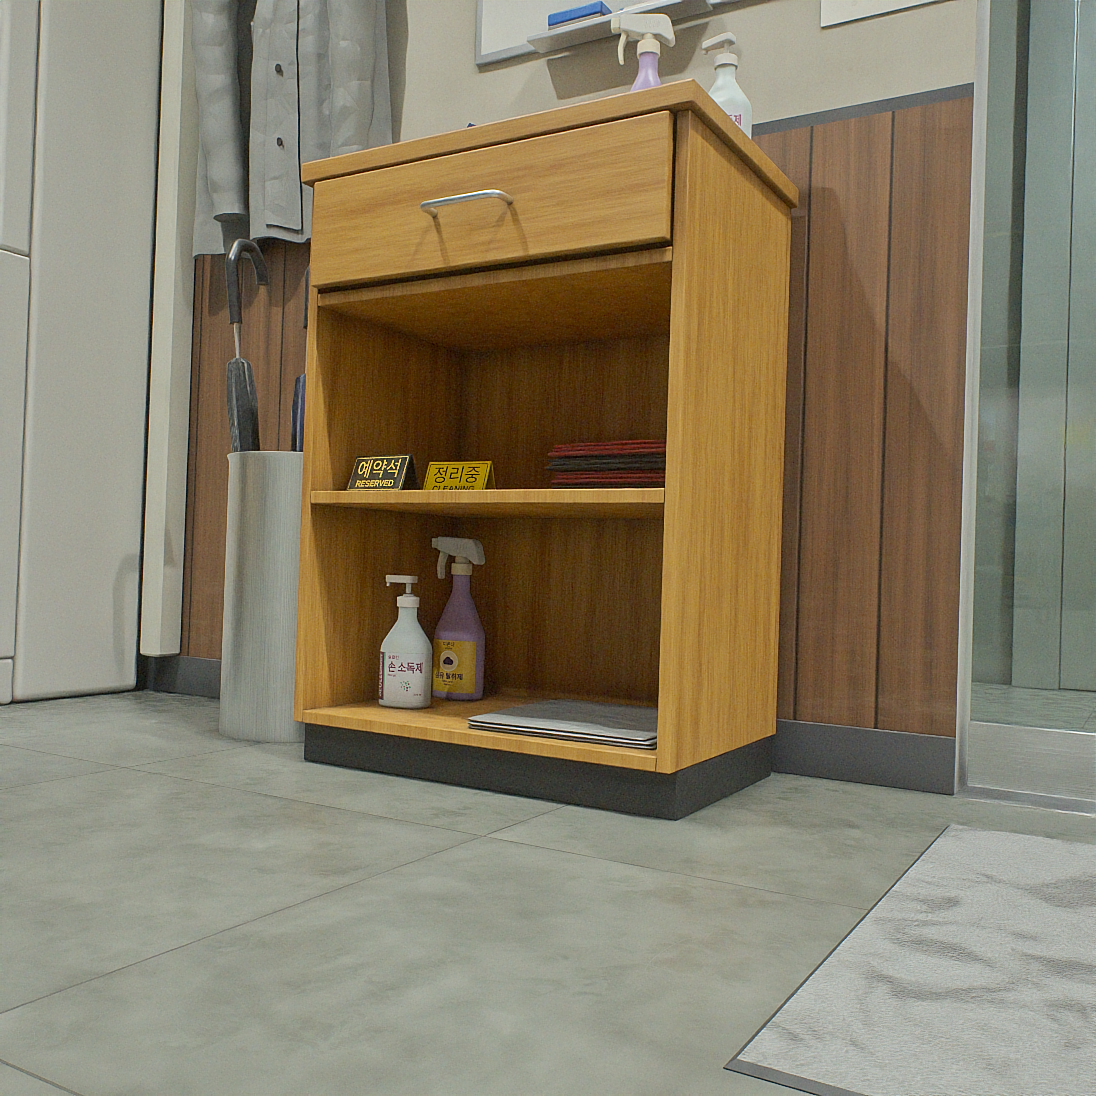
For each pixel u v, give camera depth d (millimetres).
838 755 1558
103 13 2177
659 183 1262
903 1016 719
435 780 1455
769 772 1567
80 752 1581
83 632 2165
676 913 933
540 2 1854
